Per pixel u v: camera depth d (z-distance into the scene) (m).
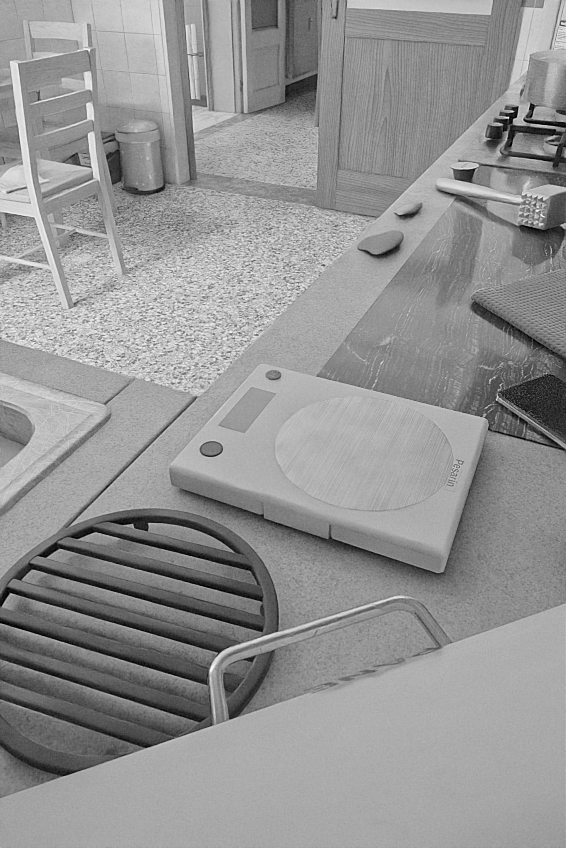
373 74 3.085
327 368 0.614
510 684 0.202
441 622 0.390
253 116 5.475
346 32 3.022
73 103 2.338
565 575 0.419
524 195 0.896
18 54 3.347
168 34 3.470
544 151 1.232
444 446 0.483
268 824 0.160
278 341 0.658
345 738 0.191
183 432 0.537
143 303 2.672
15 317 2.568
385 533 0.414
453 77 2.945
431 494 0.441
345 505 0.432
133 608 0.396
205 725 0.320
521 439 0.533
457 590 0.409
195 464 0.465
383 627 0.387
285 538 0.443
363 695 0.220
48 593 0.383
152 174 3.741
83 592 0.406
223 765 0.190
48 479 0.490
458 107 3.008
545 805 0.153
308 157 4.459
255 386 0.546
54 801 0.194
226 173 4.145
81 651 0.372
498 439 0.532
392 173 3.318
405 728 0.189
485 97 2.929
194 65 5.698
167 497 0.475
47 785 0.214
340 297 0.739
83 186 2.571
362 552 0.434
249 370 0.614
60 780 0.216
